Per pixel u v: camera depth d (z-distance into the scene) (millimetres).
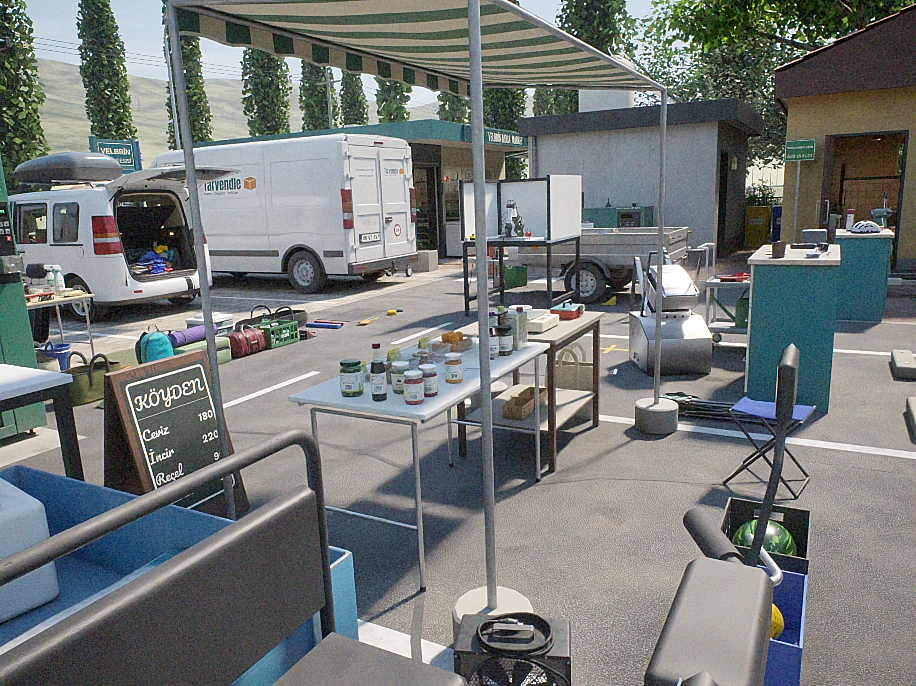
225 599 983
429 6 2072
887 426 4078
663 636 504
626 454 3810
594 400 4243
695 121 12002
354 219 10425
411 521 3119
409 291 10779
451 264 14764
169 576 905
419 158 14931
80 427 4666
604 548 2820
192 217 2437
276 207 10858
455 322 7980
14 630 1587
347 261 10432
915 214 9597
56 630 782
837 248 4813
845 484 3325
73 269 8760
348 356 6466
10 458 4129
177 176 8513
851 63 9391
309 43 2907
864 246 7024
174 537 1668
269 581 1062
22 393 2128
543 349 3285
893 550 2718
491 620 1834
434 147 15454
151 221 9531
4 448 4309
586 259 8965
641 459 3731
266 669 1200
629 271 10086
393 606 2478
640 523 3019
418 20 2250
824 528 2912
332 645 1174
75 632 793
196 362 3176
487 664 1823
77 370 5396
